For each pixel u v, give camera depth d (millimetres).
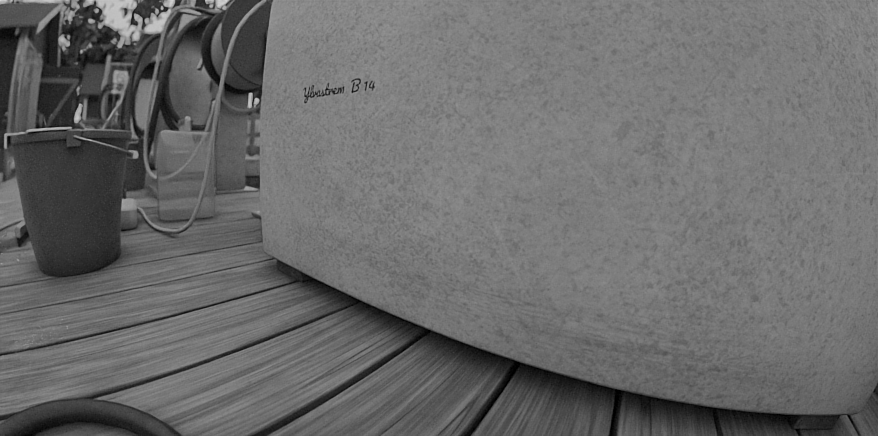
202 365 256
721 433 166
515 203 272
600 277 235
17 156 228
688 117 181
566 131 239
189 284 425
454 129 297
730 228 169
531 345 275
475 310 306
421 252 335
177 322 318
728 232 170
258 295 438
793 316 130
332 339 355
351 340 359
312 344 339
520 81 255
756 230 155
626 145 213
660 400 237
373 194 363
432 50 298
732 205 167
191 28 1348
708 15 153
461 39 279
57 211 294
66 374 154
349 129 374
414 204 333
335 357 321
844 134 90
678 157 190
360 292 397
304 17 409
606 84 215
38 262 287
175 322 316
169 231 633
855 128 80
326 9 380
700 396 180
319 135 407
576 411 245
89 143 330
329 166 402
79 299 283
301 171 438
